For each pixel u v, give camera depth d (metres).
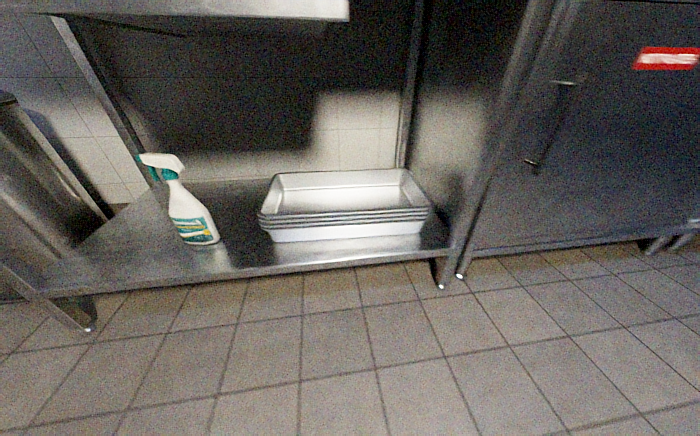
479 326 0.734
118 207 1.136
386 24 0.891
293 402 0.568
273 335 0.705
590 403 0.571
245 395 0.579
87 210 0.868
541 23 0.415
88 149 0.980
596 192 0.683
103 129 0.947
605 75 0.488
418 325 0.735
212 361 0.643
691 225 0.875
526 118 0.513
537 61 0.450
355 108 1.046
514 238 0.746
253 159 1.108
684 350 0.678
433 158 0.898
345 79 0.975
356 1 0.840
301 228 0.690
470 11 0.620
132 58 0.836
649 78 0.507
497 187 0.612
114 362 0.639
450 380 0.610
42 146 0.749
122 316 0.753
